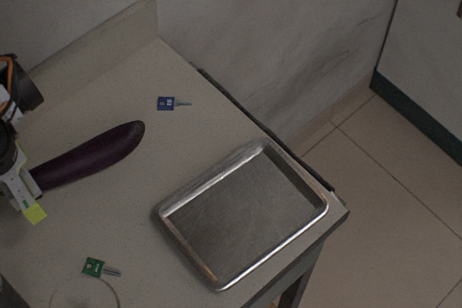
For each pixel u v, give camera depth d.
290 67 1.504
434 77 1.756
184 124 0.927
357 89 1.966
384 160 1.903
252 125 0.929
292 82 1.574
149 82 0.965
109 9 0.901
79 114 0.933
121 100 0.947
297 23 1.370
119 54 0.967
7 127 0.741
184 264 0.817
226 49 1.228
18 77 0.678
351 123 1.969
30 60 0.851
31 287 0.793
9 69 0.658
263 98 1.514
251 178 0.879
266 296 0.884
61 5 0.822
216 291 0.799
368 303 1.671
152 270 0.811
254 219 0.848
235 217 0.849
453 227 1.790
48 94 0.906
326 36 1.531
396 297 1.680
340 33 1.581
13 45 0.806
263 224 0.844
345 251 1.749
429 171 1.886
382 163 1.897
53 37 0.854
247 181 0.877
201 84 0.965
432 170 1.888
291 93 1.618
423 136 1.951
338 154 1.910
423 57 1.743
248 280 0.807
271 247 0.824
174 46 1.092
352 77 1.876
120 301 0.788
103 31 0.902
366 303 1.671
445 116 1.818
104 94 0.952
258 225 0.843
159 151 0.903
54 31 0.847
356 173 1.877
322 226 0.848
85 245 0.826
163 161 0.895
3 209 0.849
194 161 0.896
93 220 0.845
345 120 1.975
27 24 0.799
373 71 1.970
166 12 1.007
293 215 0.852
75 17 0.860
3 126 0.735
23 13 0.780
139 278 0.805
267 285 0.805
